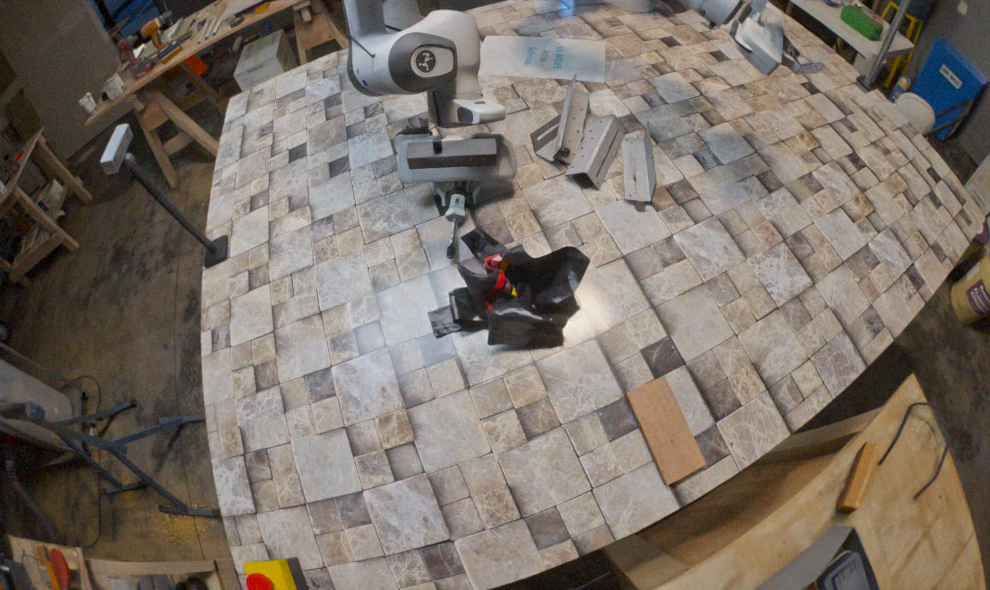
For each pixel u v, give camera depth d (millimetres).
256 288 652
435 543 430
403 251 679
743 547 422
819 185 708
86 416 1007
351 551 419
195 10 3833
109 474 977
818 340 540
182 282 1647
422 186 754
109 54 2216
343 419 527
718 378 530
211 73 2795
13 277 1481
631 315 595
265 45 1964
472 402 539
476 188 697
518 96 881
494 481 477
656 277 626
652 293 612
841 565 326
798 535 413
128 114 2729
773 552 407
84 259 1781
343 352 585
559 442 502
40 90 1860
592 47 979
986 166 1253
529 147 792
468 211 716
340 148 830
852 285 583
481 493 469
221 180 815
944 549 295
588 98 809
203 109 2482
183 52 1469
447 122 616
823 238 641
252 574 327
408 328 603
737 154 760
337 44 2707
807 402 490
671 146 777
